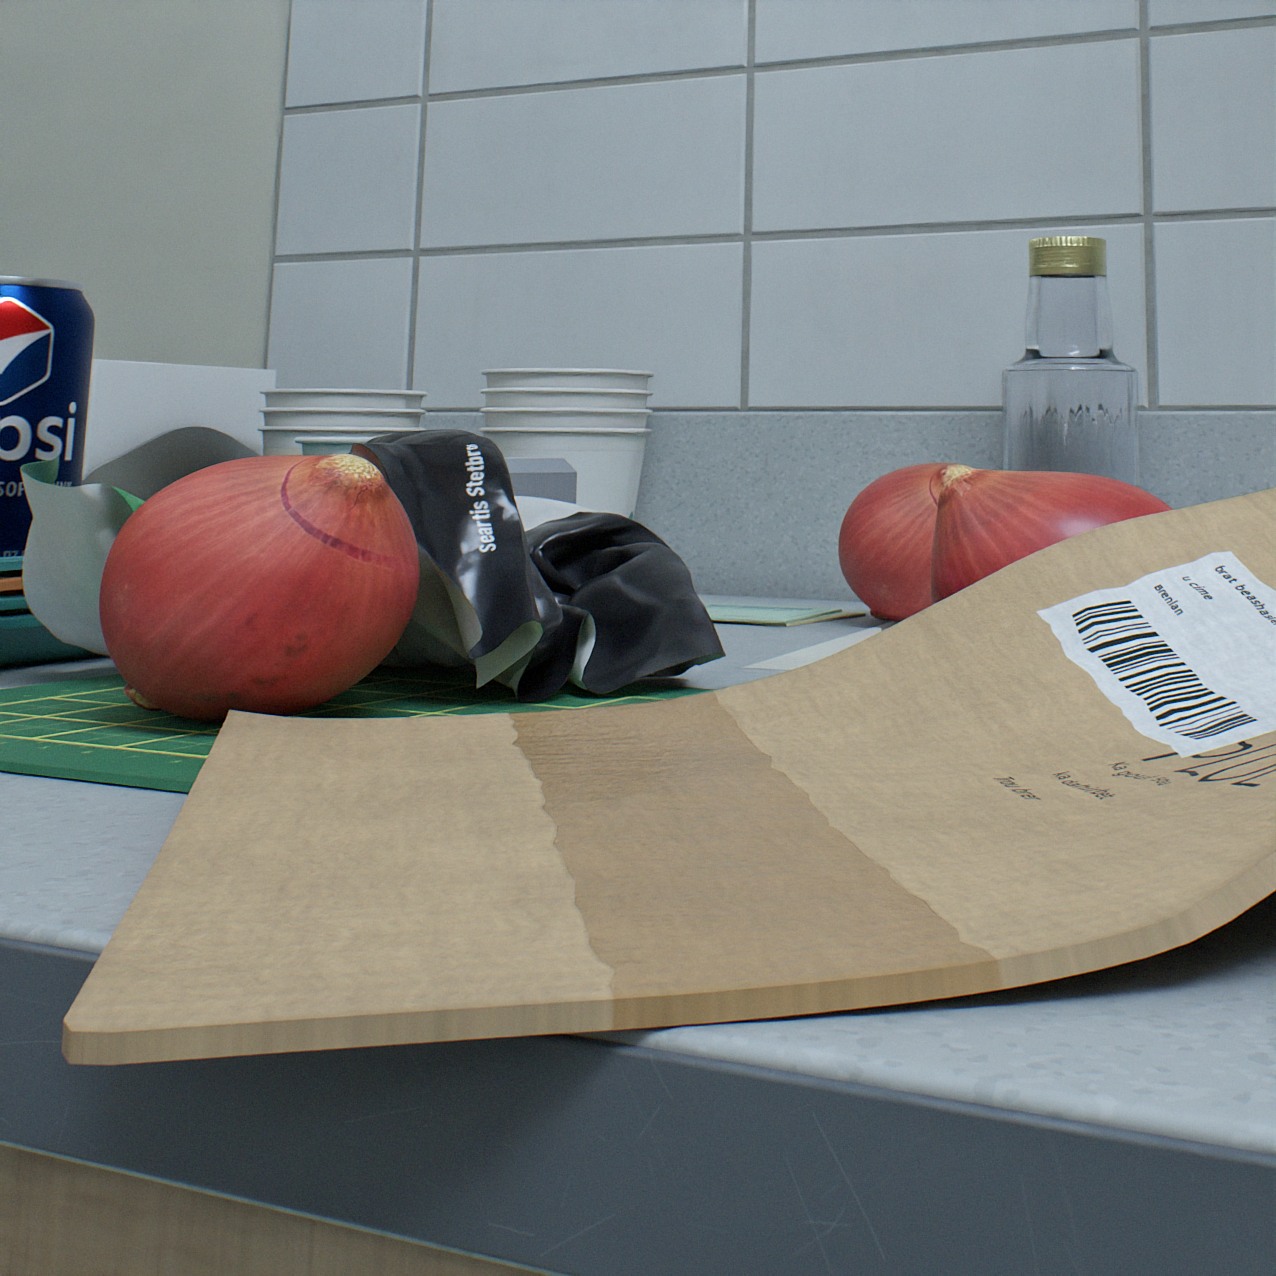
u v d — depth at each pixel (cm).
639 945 24.4
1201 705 39.3
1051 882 27.1
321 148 105.1
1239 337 80.4
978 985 23.0
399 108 103.1
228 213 108.0
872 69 90.6
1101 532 44.9
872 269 88.7
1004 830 31.9
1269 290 80.2
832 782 35.8
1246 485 78.0
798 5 93.0
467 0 102.3
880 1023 22.4
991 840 31.1
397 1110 23.3
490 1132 22.6
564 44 98.9
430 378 98.8
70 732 42.8
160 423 88.1
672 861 29.3
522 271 97.5
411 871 28.4
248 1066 24.4
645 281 94.1
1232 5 83.2
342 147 104.4
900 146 89.2
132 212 111.4
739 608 77.2
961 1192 20.0
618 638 53.7
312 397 87.0
